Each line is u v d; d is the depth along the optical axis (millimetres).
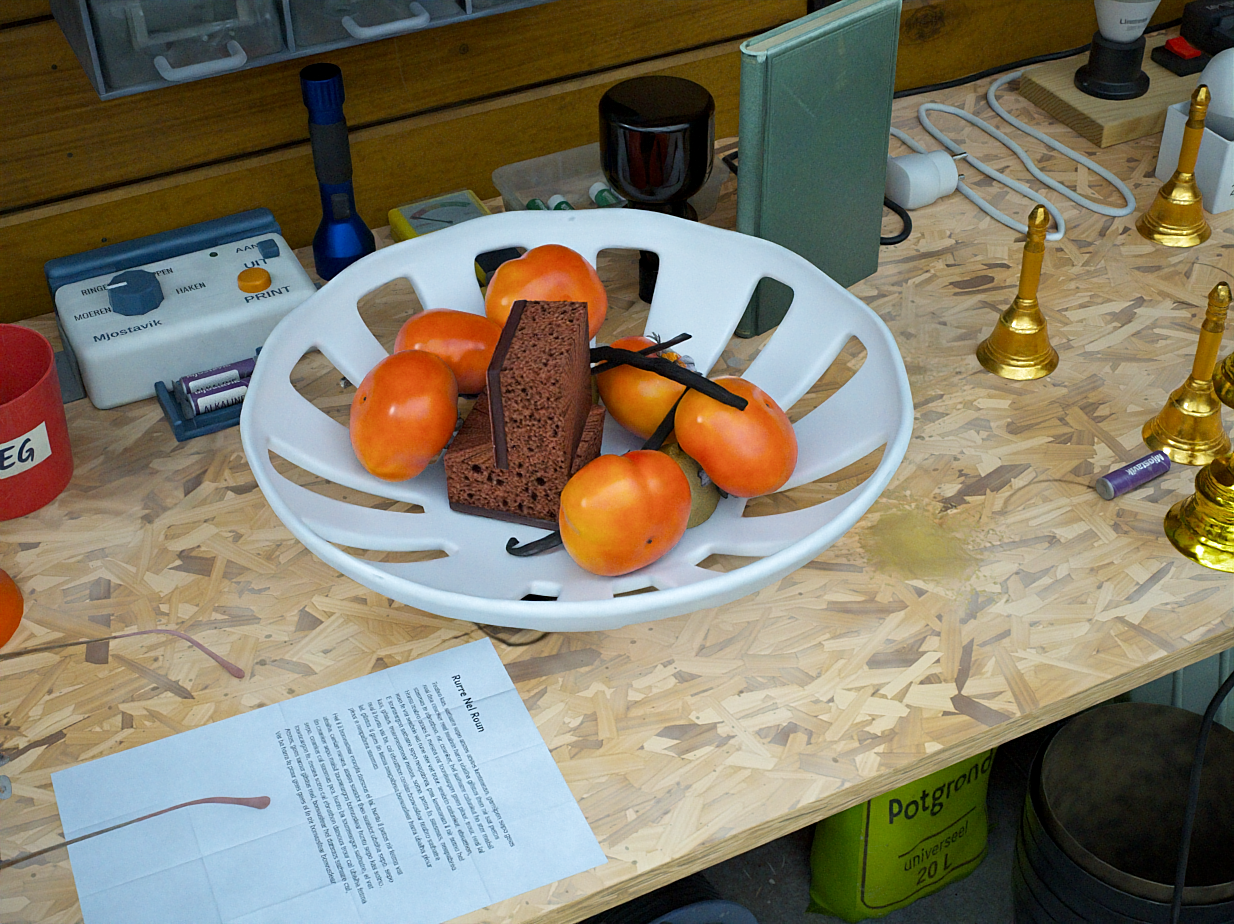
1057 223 1266
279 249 1171
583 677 919
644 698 906
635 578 953
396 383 965
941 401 1105
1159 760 1721
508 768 869
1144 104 1372
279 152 1236
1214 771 1689
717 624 949
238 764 875
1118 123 1352
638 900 1636
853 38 1083
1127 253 1240
